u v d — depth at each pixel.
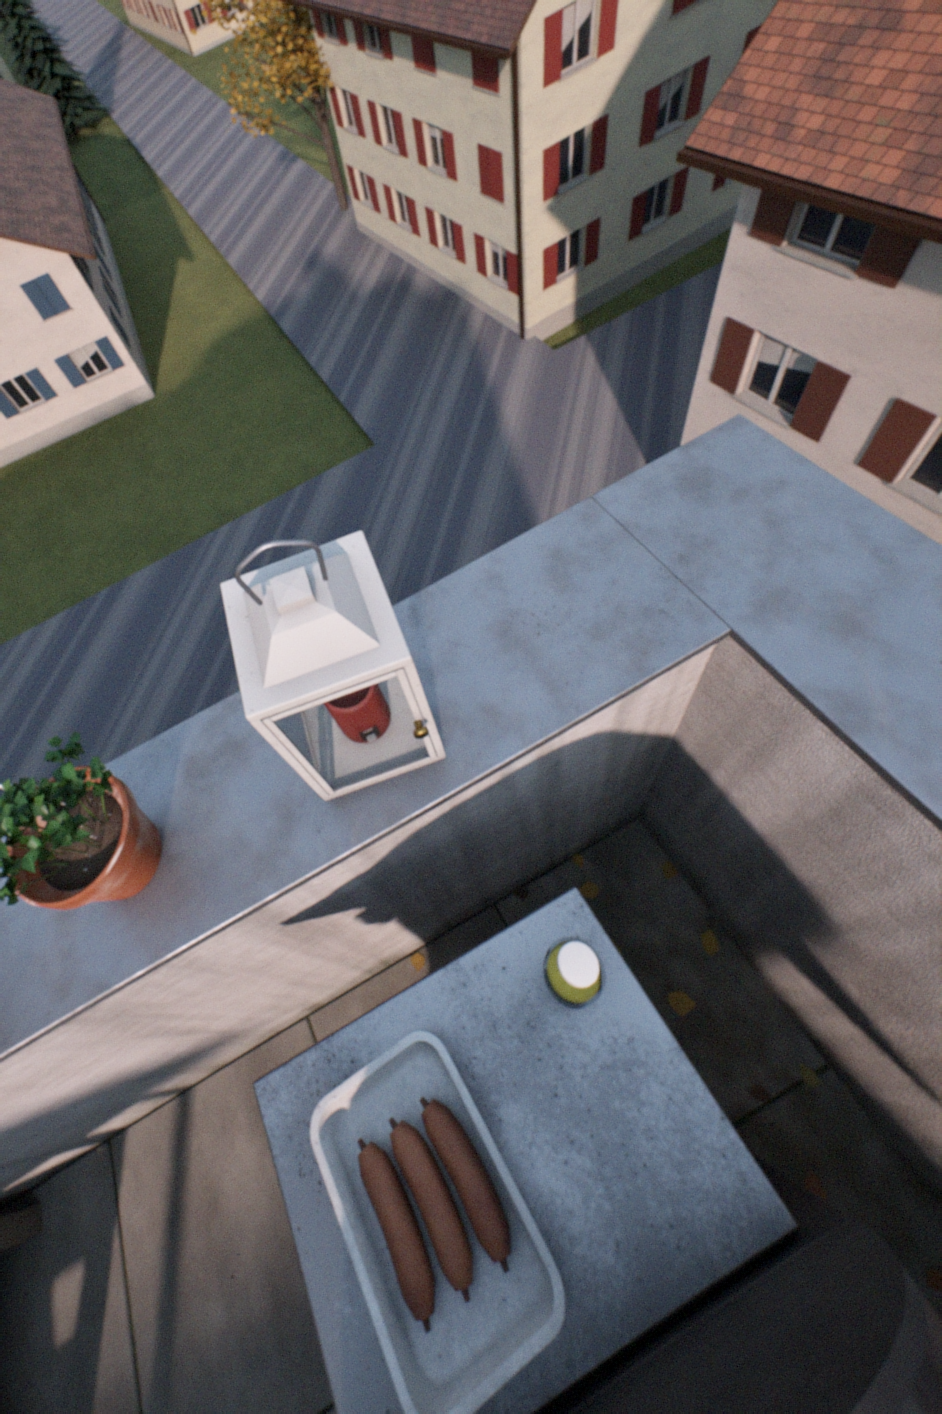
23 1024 0.699
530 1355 0.537
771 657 0.726
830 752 0.746
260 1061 1.459
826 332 10.017
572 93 16.007
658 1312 0.559
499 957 0.721
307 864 0.721
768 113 8.771
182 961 0.816
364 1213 0.628
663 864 1.485
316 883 0.829
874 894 0.813
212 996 1.002
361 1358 0.585
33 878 0.685
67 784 0.635
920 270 8.515
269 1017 1.318
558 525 0.898
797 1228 0.567
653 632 0.776
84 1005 0.695
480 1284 0.589
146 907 0.737
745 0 16.756
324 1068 0.702
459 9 15.216
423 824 0.850
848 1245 0.522
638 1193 0.597
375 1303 0.572
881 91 7.882
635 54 16.175
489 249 20.191
